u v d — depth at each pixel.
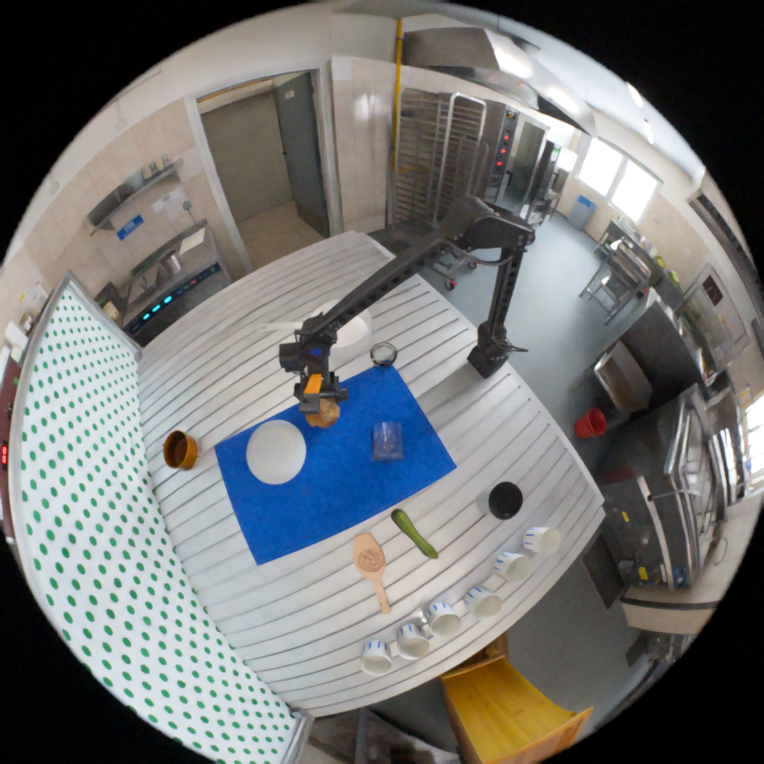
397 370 0.786
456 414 0.721
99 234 0.671
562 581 1.131
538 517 0.588
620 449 1.241
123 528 0.358
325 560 0.555
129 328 0.997
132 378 0.725
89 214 0.407
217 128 1.314
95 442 0.391
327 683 0.371
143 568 0.340
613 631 0.741
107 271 0.956
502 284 0.420
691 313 1.535
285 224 2.721
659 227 1.529
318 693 0.346
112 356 0.606
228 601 0.474
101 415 0.460
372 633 0.473
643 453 0.925
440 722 0.610
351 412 0.717
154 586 0.332
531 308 2.108
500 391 0.752
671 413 0.827
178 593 0.398
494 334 0.596
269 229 2.690
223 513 0.589
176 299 1.153
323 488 0.630
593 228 3.024
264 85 1.023
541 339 1.952
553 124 1.523
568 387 1.759
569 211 3.265
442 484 0.640
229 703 0.169
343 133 1.281
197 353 0.811
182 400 0.730
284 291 0.926
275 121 1.694
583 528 0.556
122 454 0.507
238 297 0.925
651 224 1.672
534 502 0.608
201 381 0.761
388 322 0.854
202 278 1.179
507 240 0.310
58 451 0.218
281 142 2.070
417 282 0.943
